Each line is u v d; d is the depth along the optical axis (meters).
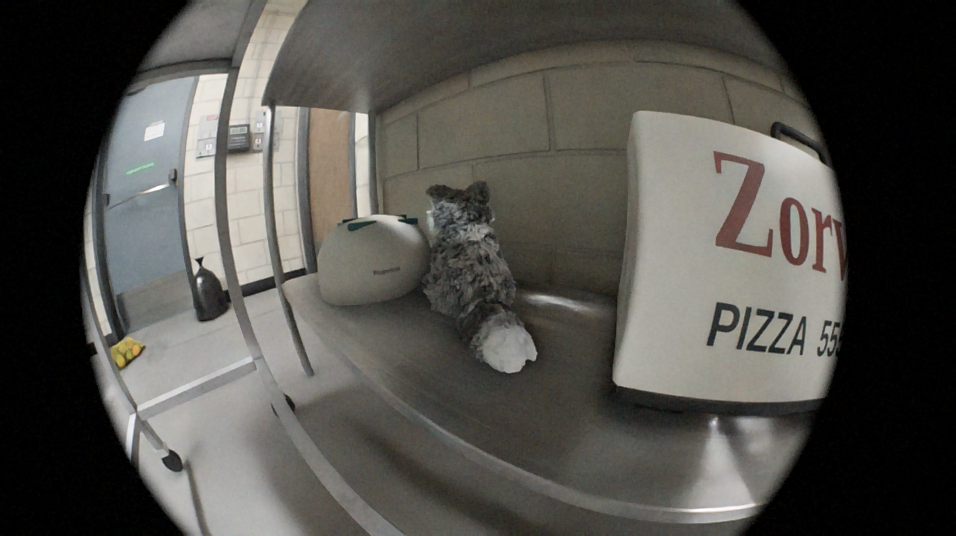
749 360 0.077
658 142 0.122
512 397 0.193
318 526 0.189
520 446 0.140
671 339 0.126
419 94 0.590
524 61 0.389
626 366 0.147
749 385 0.072
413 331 0.318
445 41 0.342
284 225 1.528
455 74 0.493
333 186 1.212
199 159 0.800
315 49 0.271
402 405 0.191
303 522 0.185
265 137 0.421
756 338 0.075
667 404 0.123
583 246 0.439
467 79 0.487
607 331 0.282
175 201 0.765
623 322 0.163
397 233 0.440
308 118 1.347
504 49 0.372
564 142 0.406
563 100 0.377
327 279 0.396
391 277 0.425
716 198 0.099
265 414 0.424
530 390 0.199
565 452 0.127
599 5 0.171
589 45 0.292
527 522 0.238
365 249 0.400
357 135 0.832
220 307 0.964
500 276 0.322
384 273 0.416
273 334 0.853
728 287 0.097
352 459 0.369
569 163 0.413
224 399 0.411
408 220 0.481
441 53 0.388
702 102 0.198
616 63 0.280
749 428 0.060
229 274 0.329
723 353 0.096
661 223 0.130
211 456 0.209
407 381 0.218
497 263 0.334
